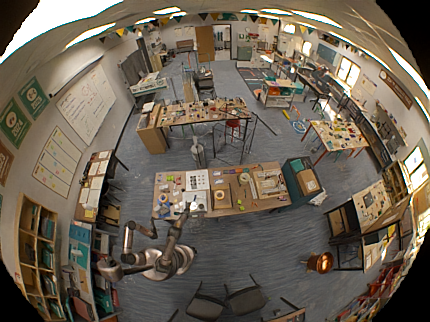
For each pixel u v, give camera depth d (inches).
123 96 143.14
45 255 23.84
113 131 125.99
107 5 18.03
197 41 212.62
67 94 59.58
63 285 25.63
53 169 51.26
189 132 135.21
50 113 47.04
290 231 78.23
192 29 269.52
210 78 201.77
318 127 95.27
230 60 254.63
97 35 71.19
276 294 54.27
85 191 73.22
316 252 65.25
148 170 114.25
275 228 81.18
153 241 81.75
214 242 80.41
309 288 50.37
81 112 77.95
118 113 134.76
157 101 174.67
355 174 92.33
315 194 58.08
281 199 63.76
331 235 66.49
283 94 133.29
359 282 32.30
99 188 74.06
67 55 47.03
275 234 78.88
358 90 110.18
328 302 35.82
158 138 107.46
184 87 148.33
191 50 316.38
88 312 21.24
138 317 45.20
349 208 54.96
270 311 46.83
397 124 50.74
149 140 107.96
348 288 35.10
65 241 47.16
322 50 143.97
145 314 48.02
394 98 44.91
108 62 102.74
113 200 99.66
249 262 70.72
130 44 139.19
